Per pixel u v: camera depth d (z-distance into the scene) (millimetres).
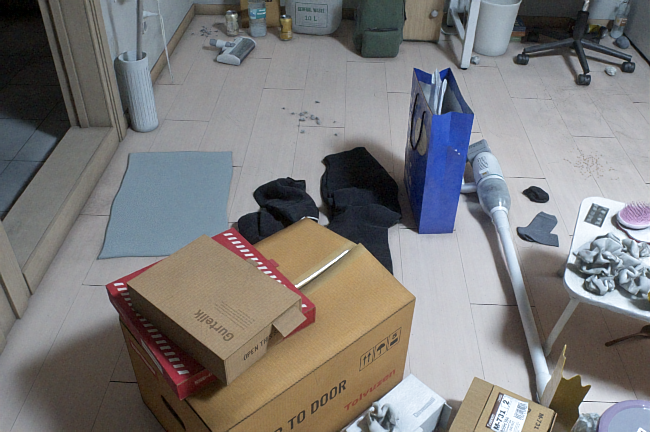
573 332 1618
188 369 1081
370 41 2896
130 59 2289
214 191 2078
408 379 1351
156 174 2152
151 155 2245
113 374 1481
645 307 1326
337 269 1342
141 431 1361
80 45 2048
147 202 2022
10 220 1806
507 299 1711
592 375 1508
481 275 1786
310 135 2390
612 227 1545
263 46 3066
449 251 1867
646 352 1568
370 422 1231
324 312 1261
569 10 3312
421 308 1677
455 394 1458
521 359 1544
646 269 1410
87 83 2136
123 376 1477
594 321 1651
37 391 1436
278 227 1825
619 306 1327
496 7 2861
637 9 3136
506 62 2980
